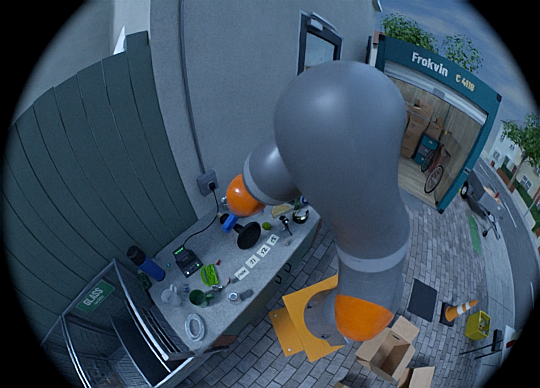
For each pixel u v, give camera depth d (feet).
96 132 1.084
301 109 0.365
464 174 5.139
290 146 0.434
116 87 1.036
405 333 2.750
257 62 2.473
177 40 1.241
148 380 1.085
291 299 2.183
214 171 2.937
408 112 10.493
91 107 0.880
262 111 3.333
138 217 2.112
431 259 5.180
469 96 3.065
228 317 2.033
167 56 1.302
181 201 2.758
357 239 0.603
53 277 0.718
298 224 3.324
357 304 0.823
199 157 2.605
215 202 3.515
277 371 2.957
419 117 9.250
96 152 1.192
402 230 0.583
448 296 3.792
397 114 0.365
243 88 2.612
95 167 1.247
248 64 2.362
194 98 2.010
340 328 0.956
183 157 2.386
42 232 0.603
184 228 3.094
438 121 8.962
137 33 0.805
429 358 2.297
